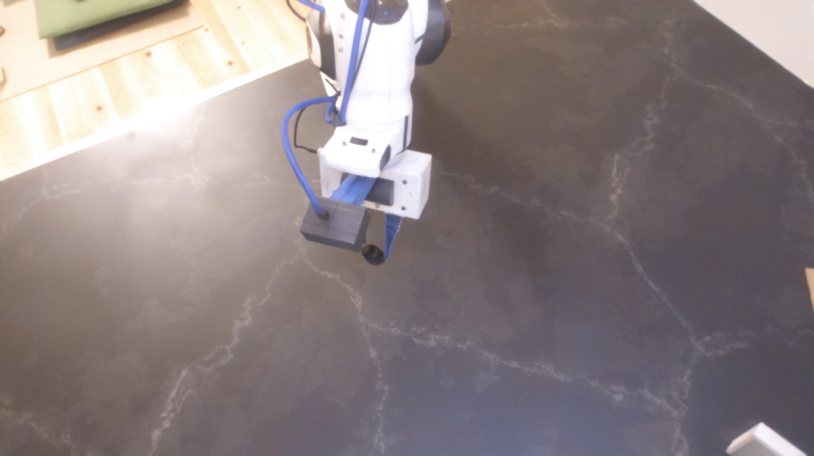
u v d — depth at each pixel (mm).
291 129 1213
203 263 1053
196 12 2716
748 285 961
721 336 919
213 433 890
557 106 1198
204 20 2681
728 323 929
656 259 997
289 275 1028
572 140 1148
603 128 1159
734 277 970
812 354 895
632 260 999
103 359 967
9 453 895
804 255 984
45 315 1018
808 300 941
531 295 977
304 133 1204
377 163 680
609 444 844
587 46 1286
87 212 1132
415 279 1007
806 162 1083
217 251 1064
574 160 1121
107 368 958
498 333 945
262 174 1154
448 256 1027
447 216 1072
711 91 1192
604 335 932
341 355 943
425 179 774
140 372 950
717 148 1114
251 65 2500
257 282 1025
